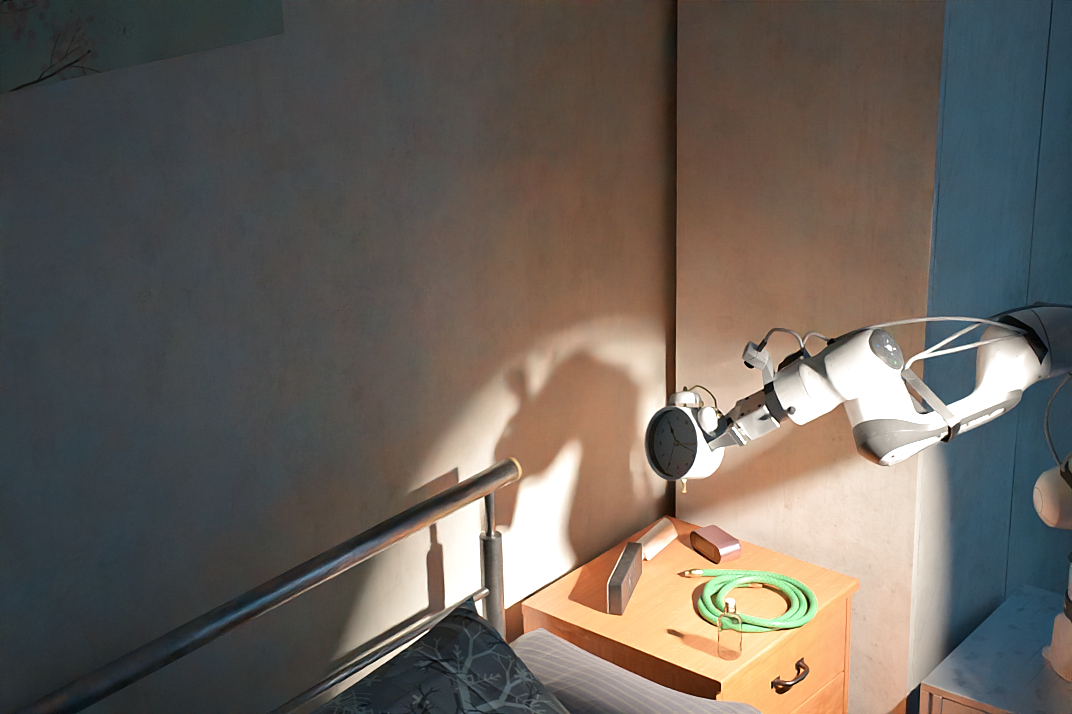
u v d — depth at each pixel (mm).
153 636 2505
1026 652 3193
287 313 2569
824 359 2619
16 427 2251
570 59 2945
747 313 3184
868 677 3251
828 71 2930
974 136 2938
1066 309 2699
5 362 2217
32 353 2245
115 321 2334
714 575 3159
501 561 2879
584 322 3132
